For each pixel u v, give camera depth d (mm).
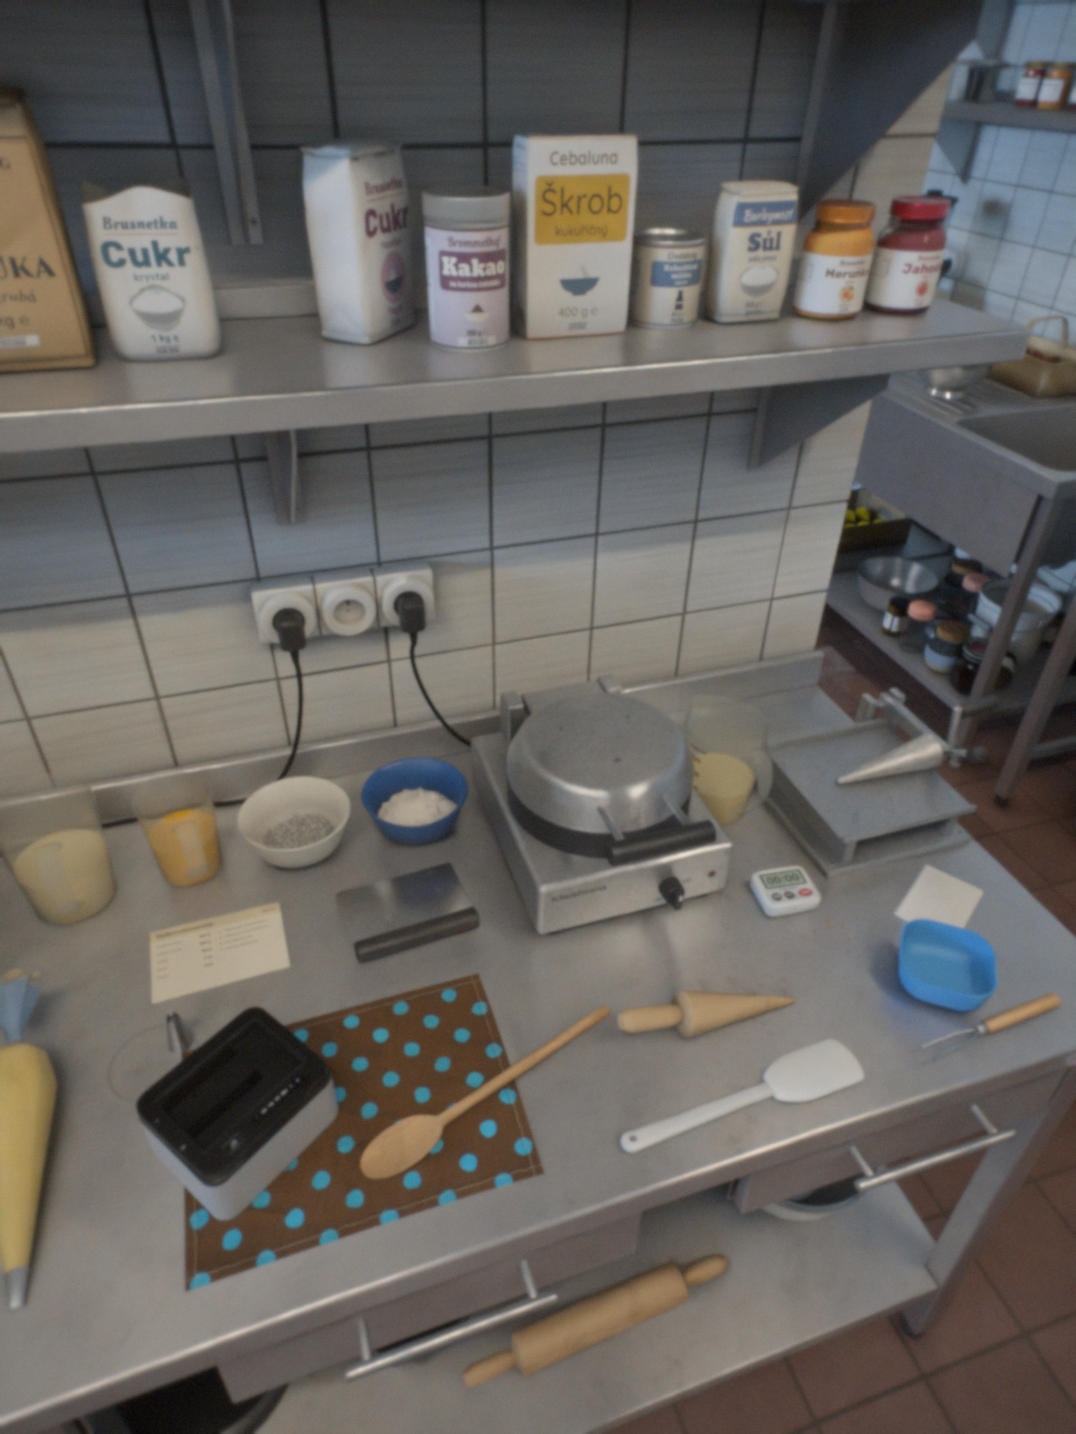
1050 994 1041
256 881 1173
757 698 1518
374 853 1216
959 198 3254
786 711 1490
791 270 1136
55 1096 907
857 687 3116
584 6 922
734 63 994
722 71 994
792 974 1072
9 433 738
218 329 867
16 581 1058
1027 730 2485
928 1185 1772
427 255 866
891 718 1374
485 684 1352
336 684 1270
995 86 3049
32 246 758
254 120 888
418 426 1103
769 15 979
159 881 1171
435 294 875
